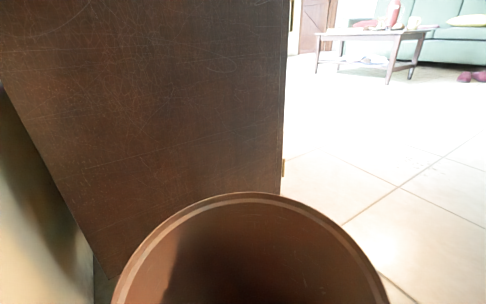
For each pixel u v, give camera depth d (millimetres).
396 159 844
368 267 201
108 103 273
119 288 192
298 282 314
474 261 469
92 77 255
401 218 585
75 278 382
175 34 283
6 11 200
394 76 2240
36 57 223
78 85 251
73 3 222
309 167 822
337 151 918
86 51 243
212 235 304
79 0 224
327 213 613
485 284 424
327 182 737
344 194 680
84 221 314
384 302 176
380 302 178
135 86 282
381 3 3137
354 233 549
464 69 2444
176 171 362
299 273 307
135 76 278
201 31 298
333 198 666
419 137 1000
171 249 263
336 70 2687
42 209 343
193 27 291
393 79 2114
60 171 274
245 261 341
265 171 476
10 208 261
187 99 325
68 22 226
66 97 249
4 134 302
